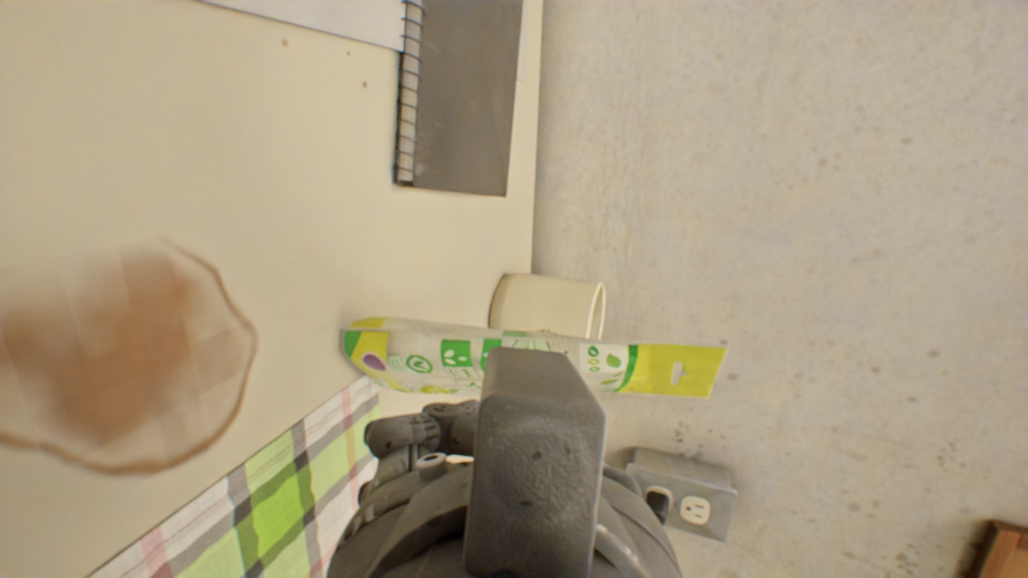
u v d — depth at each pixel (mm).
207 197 168
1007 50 373
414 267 306
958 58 384
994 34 372
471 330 252
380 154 257
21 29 117
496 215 427
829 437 502
